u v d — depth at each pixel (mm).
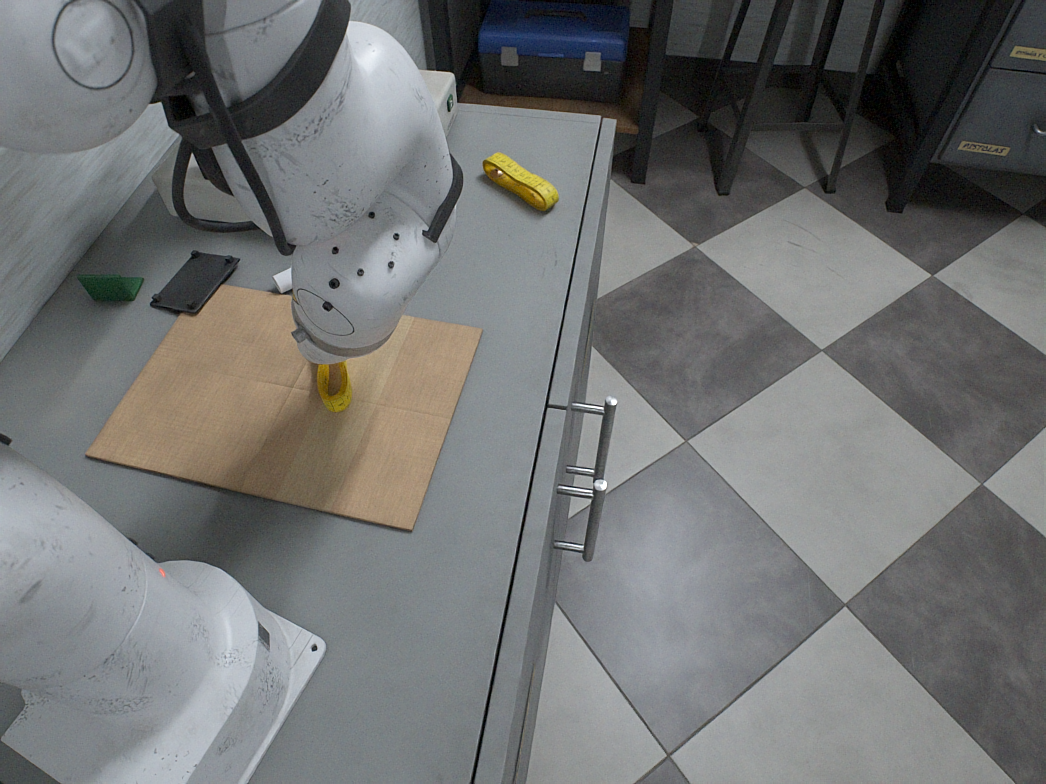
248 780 427
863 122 2116
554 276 687
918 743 1093
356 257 397
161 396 603
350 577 507
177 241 729
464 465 562
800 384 1524
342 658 473
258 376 614
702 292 1694
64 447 578
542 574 570
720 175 1889
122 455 567
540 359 625
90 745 373
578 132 832
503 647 477
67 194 692
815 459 1411
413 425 580
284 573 510
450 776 429
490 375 616
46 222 670
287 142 302
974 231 1814
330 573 509
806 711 1128
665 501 1361
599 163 798
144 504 545
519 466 560
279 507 542
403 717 450
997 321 1626
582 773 1081
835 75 2168
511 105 1879
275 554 519
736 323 1633
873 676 1157
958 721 1111
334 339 454
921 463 1400
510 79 1865
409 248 417
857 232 1816
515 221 737
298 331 467
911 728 1107
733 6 2065
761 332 1615
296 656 469
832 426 1458
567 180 777
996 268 1731
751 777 1072
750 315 1647
